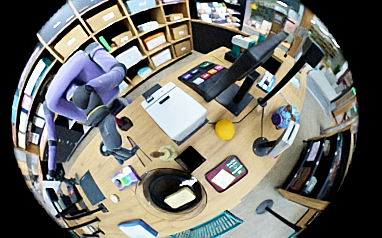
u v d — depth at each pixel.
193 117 0.317
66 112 0.360
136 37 0.960
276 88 0.306
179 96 0.350
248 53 0.099
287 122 0.285
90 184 0.370
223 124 0.363
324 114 1.003
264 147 0.329
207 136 0.422
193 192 0.328
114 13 0.484
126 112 0.513
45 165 0.695
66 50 0.419
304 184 0.457
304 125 1.098
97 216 0.265
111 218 0.275
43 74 0.336
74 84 0.332
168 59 1.747
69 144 1.212
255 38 0.701
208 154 0.395
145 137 0.451
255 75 0.275
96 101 0.181
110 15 0.478
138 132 0.464
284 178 0.883
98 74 0.424
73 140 1.268
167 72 1.807
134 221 0.266
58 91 0.256
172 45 1.442
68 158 1.351
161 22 1.015
